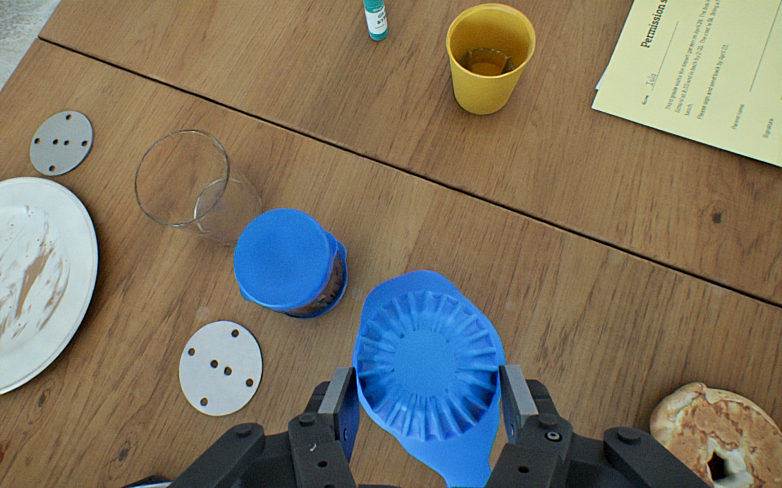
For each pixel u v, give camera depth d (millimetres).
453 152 478
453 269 442
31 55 622
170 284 486
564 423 140
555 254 430
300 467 123
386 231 464
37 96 598
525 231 441
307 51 548
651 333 397
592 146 456
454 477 236
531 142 468
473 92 442
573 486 133
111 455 441
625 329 401
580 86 477
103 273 503
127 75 583
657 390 383
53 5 1722
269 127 525
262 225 382
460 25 438
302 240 374
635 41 479
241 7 586
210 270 483
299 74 540
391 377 165
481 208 455
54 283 500
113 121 565
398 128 497
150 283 490
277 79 543
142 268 497
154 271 493
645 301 405
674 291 404
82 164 552
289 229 378
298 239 376
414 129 494
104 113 571
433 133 489
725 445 343
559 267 426
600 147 454
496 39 461
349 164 494
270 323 455
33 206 525
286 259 377
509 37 448
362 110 511
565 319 412
